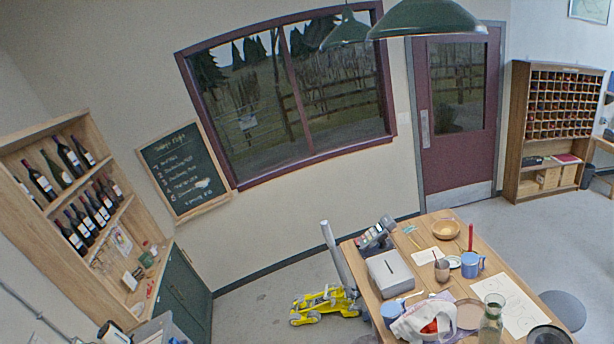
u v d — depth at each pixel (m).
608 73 2.774
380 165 2.782
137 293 1.732
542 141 3.319
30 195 0.731
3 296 0.657
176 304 2.039
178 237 2.238
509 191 3.576
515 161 3.192
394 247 1.587
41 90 0.775
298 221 2.821
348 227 3.163
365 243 1.497
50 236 0.850
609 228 3.332
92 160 1.241
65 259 0.976
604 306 2.596
